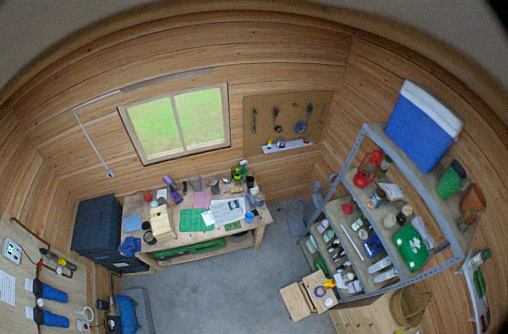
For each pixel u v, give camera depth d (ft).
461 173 1.653
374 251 3.882
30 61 0.612
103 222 4.254
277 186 7.593
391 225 2.795
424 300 2.253
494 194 0.922
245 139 5.119
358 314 3.453
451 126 1.347
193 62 3.241
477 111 1.128
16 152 2.061
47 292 1.830
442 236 2.221
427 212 2.671
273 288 6.088
